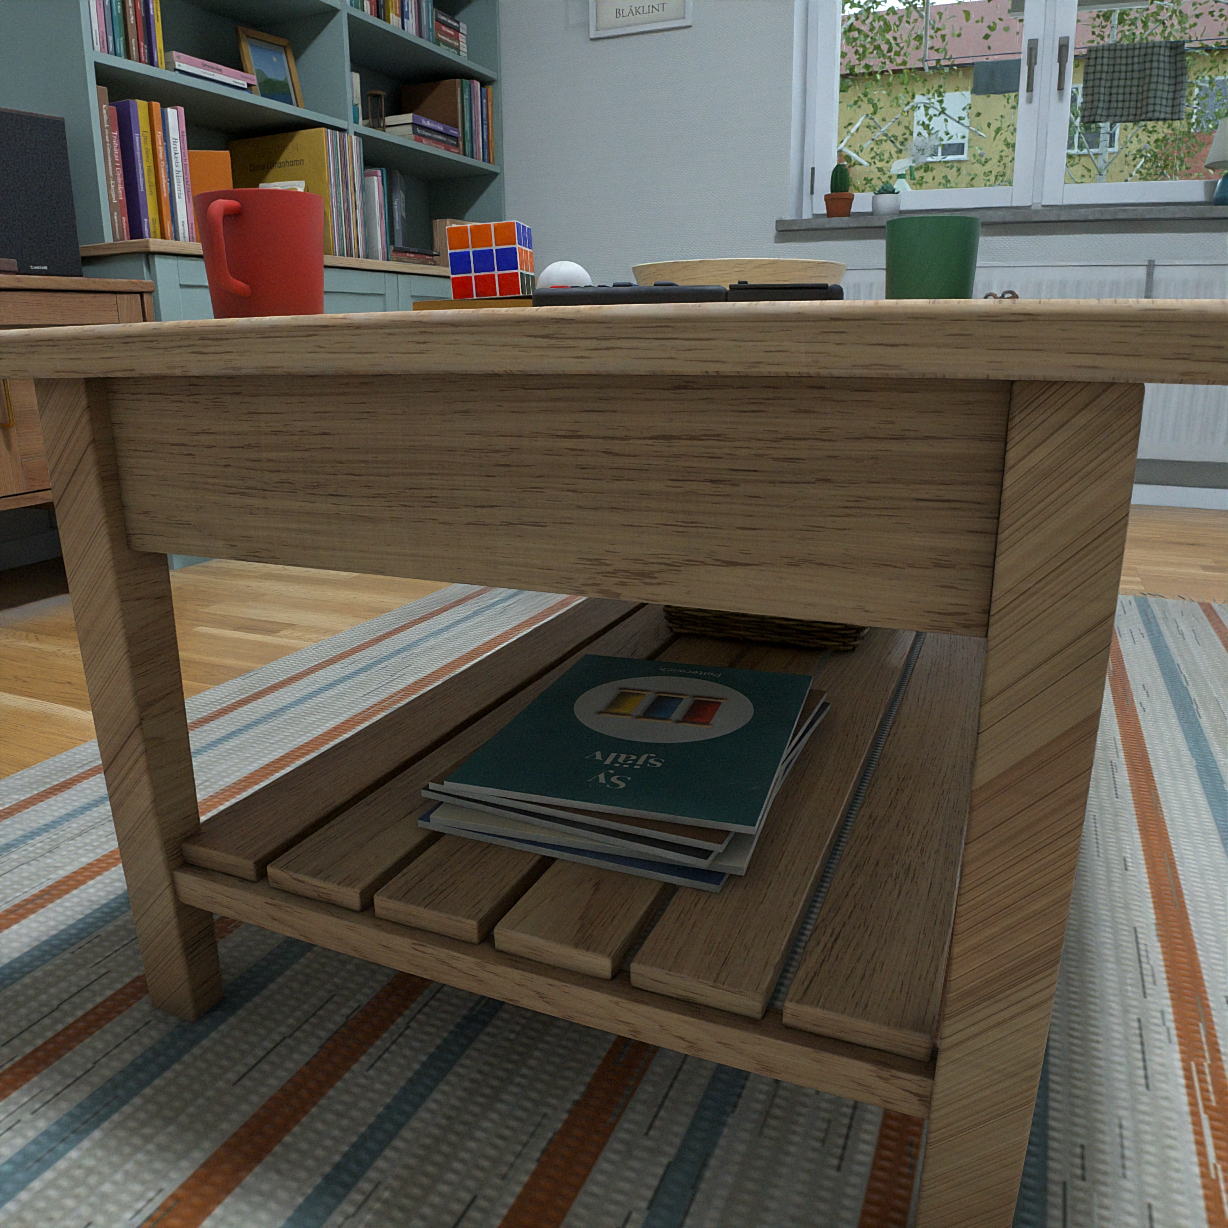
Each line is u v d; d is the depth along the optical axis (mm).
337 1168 528
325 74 2417
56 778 1016
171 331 444
